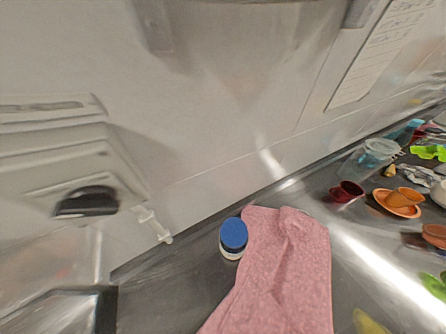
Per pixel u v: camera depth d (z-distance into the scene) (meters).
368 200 0.721
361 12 0.288
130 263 0.487
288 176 0.746
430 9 0.432
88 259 0.391
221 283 0.491
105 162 0.182
